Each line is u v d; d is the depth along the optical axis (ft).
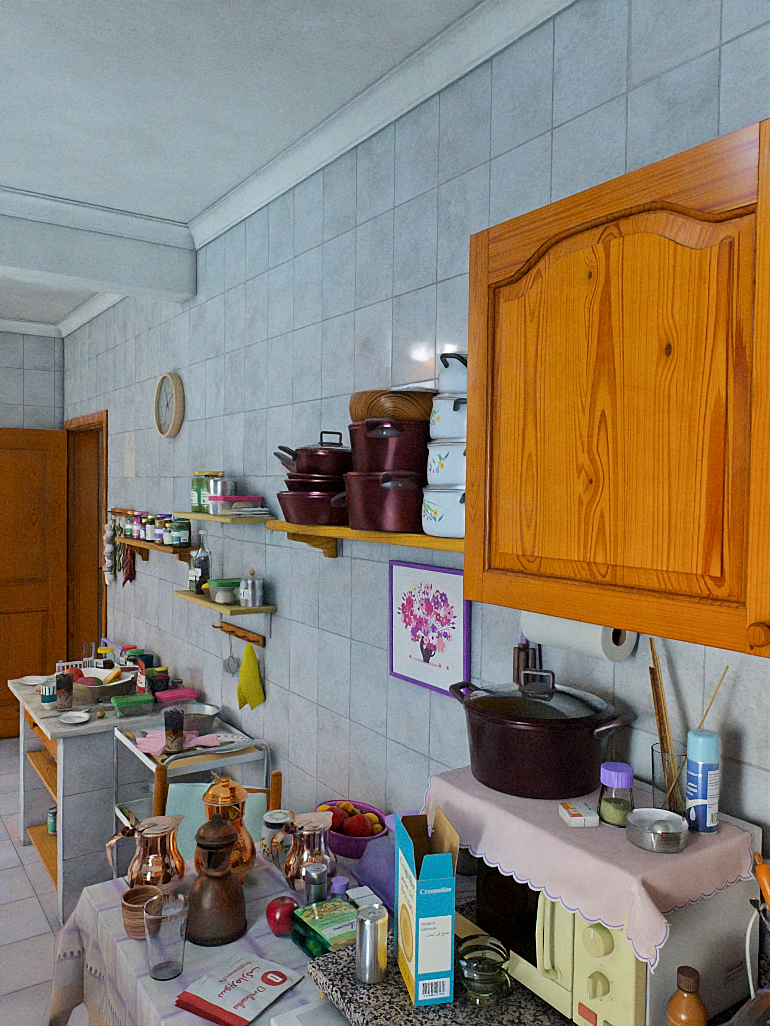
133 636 14.067
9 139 8.448
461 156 6.512
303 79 7.115
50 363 18.321
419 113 6.985
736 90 4.501
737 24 4.494
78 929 6.236
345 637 8.080
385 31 6.348
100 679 11.530
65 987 6.109
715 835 4.138
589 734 4.576
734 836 4.120
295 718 8.983
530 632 5.360
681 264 3.697
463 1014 4.118
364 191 7.732
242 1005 4.840
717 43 4.599
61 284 10.908
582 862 3.925
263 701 9.675
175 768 8.750
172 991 5.038
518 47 5.955
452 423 5.432
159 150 8.672
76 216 10.400
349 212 7.964
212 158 8.864
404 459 5.976
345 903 5.646
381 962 4.362
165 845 6.137
